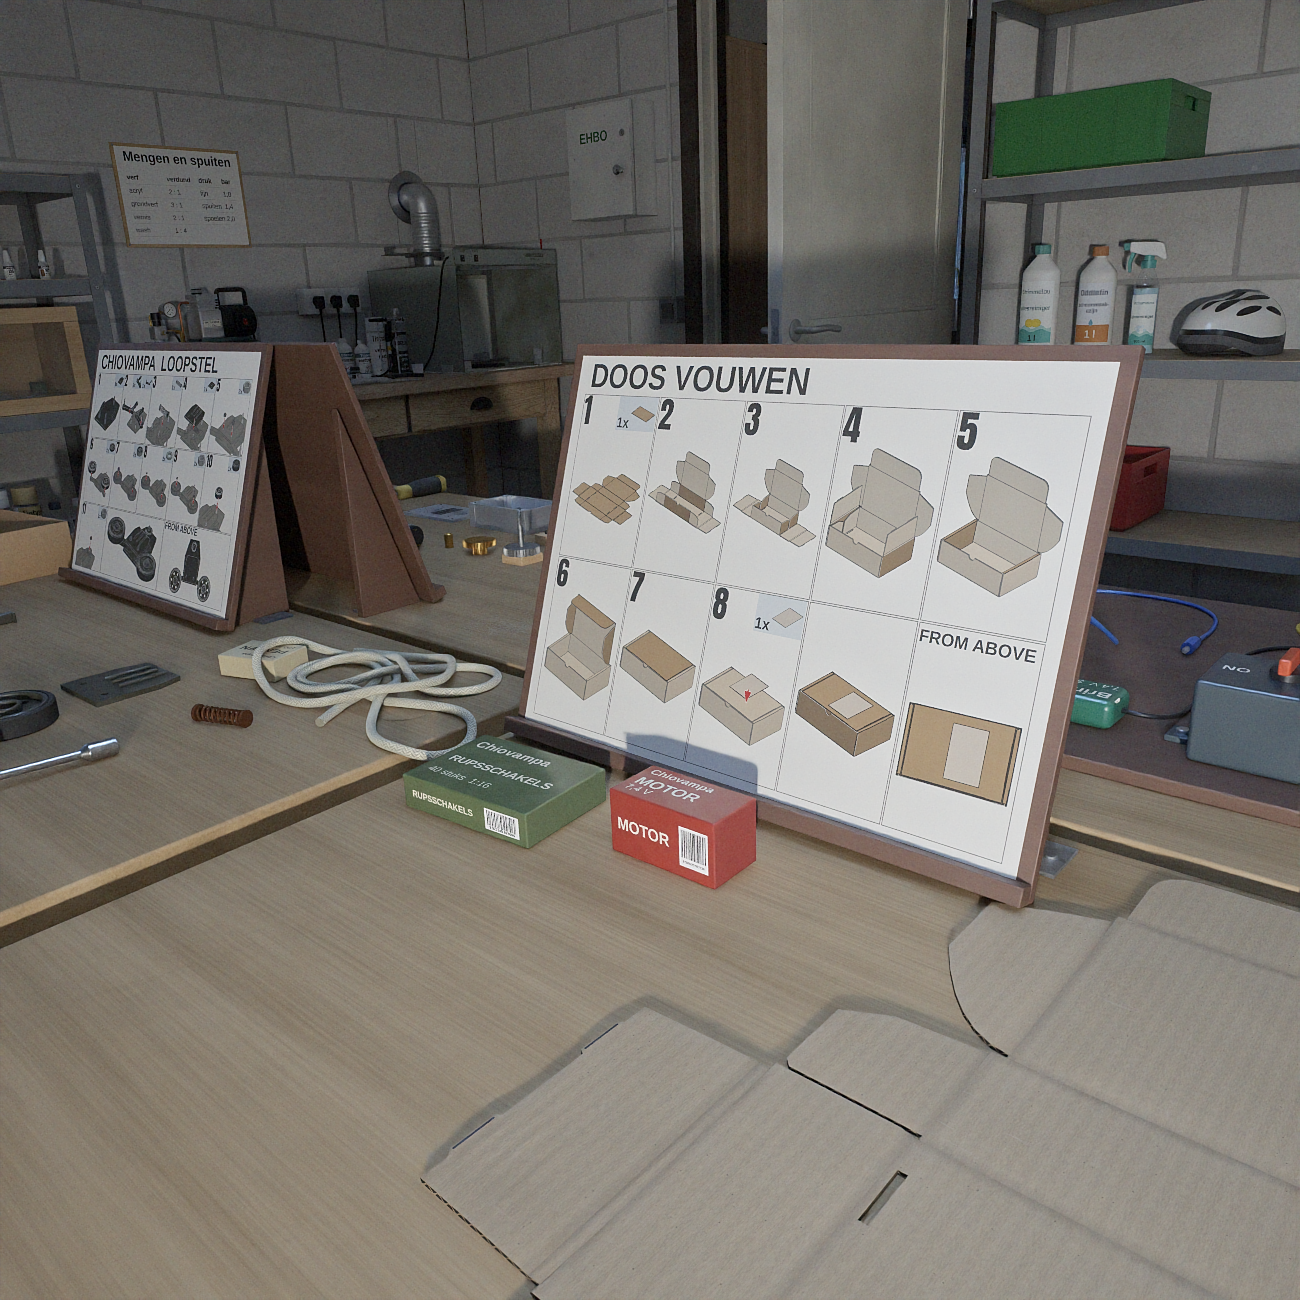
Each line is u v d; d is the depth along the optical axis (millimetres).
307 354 1154
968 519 647
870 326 2753
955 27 2832
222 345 1233
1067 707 605
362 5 3759
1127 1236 403
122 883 712
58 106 3108
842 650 698
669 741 786
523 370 3813
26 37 3017
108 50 3180
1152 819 714
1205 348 2581
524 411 3925
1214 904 611
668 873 672
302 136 3680
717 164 3586
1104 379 600
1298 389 2606
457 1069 508
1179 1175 429
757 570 744
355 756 863
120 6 3184
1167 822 710
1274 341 2420
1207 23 2534
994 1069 490
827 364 715
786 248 2398
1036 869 613
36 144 3083
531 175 4071
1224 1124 453
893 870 665
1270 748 731
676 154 3614
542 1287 391
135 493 1355
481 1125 469
